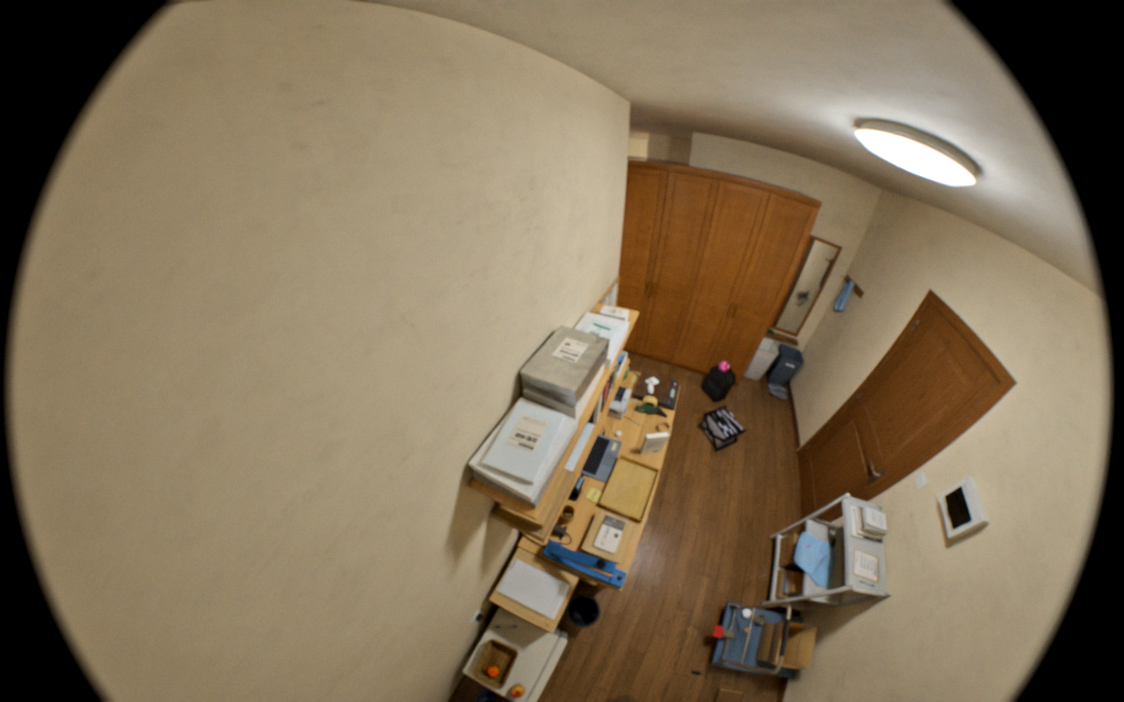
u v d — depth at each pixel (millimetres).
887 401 1304
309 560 335
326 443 350
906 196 1003
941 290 821
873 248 1559
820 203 1463
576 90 593
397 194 328
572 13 233
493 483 748
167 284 112
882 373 1403
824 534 1403
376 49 173
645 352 3443
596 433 1304
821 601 1104
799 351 2880
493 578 1290
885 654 542
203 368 169
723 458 2510
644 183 2092
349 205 272
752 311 2444
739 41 235
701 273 2445
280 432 276
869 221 1579
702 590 1720
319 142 195
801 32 139
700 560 1885
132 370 94
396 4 140
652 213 2262
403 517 559
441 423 612
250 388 228
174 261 112
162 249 97
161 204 79
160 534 116
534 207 665
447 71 276
